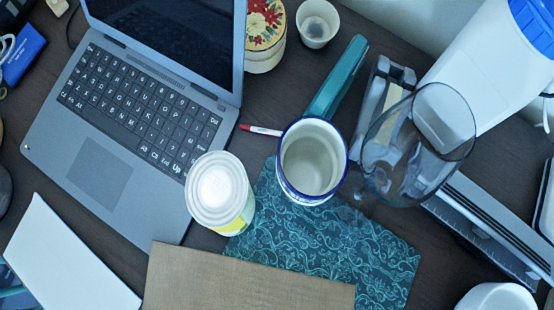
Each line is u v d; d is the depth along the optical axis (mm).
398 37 497
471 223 396
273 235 412
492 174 431
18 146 456
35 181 440
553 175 396
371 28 502
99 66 475
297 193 311
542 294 379
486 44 280
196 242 414
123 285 394
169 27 397
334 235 411
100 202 418
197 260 398
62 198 433
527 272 366
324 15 497
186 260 396
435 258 402
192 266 396
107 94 461
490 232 342
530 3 221
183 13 365
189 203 328
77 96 463
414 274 395
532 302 307
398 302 386
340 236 410
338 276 397
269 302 387
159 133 444
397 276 395
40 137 446
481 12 279
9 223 423
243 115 463
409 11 471
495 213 353
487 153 440
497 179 429
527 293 309
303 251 406
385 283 393
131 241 403
